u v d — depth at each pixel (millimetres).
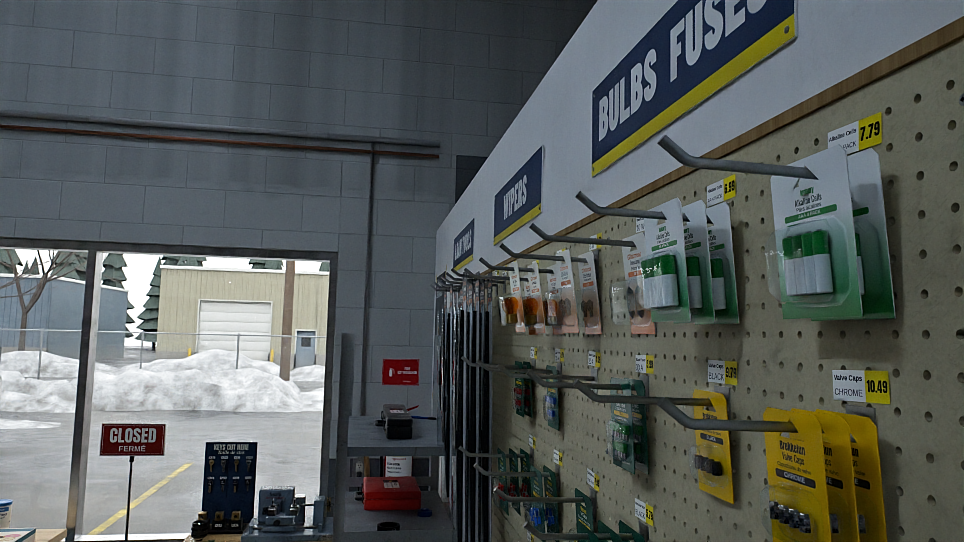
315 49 3791
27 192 3481
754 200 629
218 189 3640
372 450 2185
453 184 3856
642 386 824
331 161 3753
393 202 3790
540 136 1546
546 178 1479
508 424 1636
